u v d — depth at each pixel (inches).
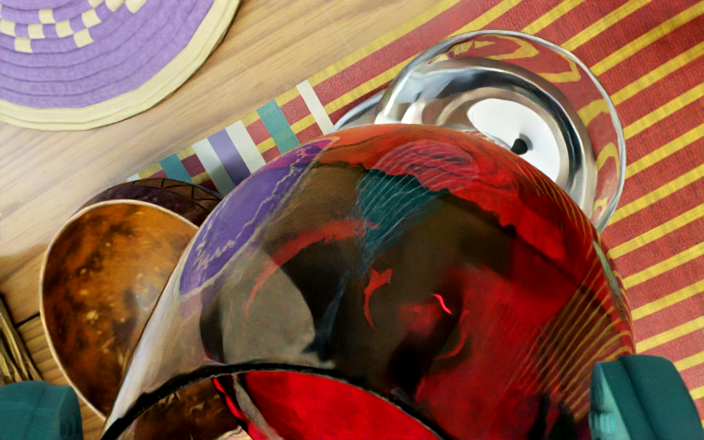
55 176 29.62
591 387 7.75
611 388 7.35
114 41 27.47
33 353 31.69
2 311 31.32
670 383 7.34
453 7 24.24
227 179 27.58
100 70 27.92
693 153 23.26
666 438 6.79
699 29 22.50
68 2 27.70
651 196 23.84
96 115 28.31
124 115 27.99
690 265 23.97
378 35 25.16
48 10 27.97
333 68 25.69
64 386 7.64
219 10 26.17
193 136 27.70
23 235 30.60
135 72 27.55
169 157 28.02
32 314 31.30
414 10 24.68
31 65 28.64
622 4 22.91
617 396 7.25
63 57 28.16
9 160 30.04
